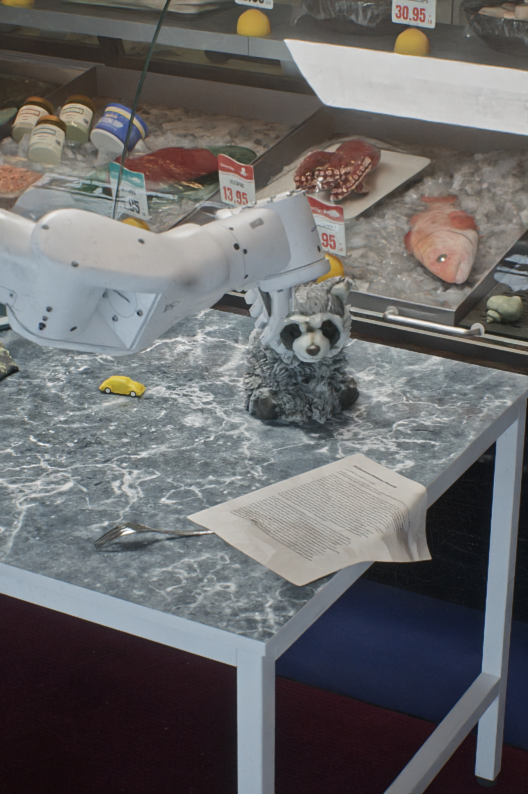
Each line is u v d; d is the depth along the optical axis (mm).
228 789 2800
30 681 3076
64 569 2045
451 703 3029
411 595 3353
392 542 2136
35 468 2278
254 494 2213
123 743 2911
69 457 2307
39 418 2415
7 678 3084
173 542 2103
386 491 2221
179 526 2139
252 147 3736
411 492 2215
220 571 2042
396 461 2299
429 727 2954
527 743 2923
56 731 2941
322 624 3259
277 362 2378
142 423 2401
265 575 2034
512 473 2571
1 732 2938
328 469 2276
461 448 2333
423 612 3298
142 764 2859
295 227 1932
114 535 2088
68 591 2021
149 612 1971
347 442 2349
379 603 3327
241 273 1885
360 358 2604
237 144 3758
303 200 1943
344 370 2409
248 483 2242
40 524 2143
